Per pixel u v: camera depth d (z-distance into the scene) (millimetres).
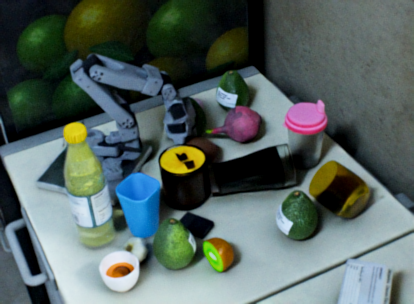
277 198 1288
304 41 1564
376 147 1434
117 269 1137
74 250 1213
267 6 1671
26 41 1374
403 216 1233
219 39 1583
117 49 1478
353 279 1031
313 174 1335
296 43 1600
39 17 1359
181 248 1120
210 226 1228
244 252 1188
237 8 1559
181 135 1313
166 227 1115
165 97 1256
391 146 1382
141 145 1341
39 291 1757
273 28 1679
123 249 1179
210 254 1152
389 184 1433
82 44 1434
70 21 1394
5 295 2260
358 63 1395
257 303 1102
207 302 1109
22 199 1328
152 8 1462
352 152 1528
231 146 1416
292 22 1585
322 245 1190
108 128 1487
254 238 1213
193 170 1232
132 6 1439
